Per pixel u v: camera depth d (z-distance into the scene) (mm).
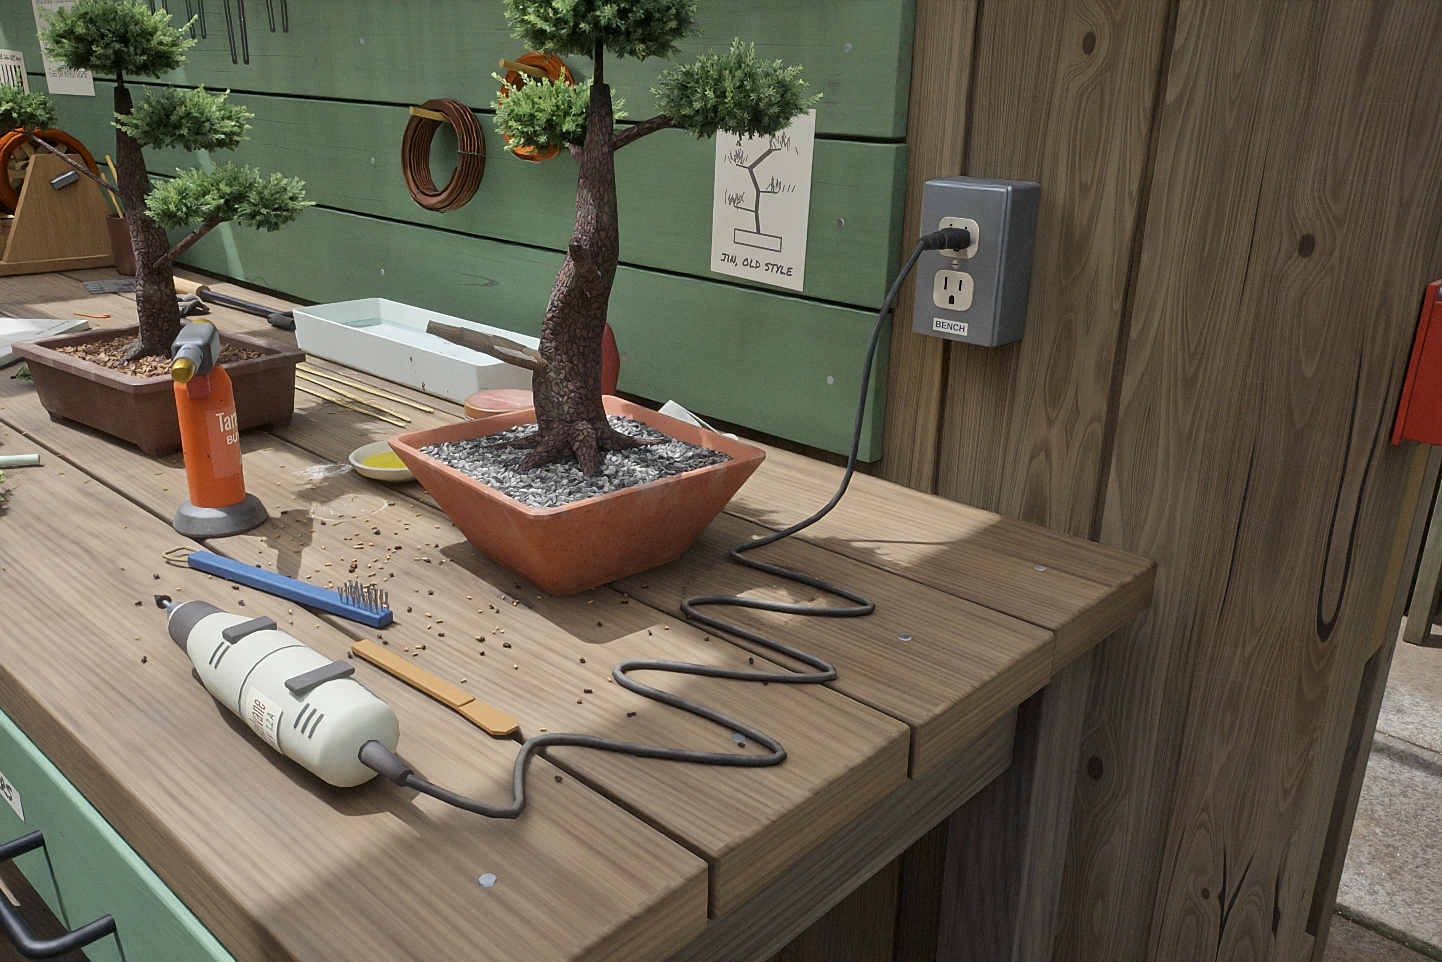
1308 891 899
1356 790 1481
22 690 634
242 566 759
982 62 866
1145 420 845
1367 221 705
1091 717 935
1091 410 870
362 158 1432
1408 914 1767
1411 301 699
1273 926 854
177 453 998
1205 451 821
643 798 544
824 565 805
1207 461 821
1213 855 872
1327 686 786
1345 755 1447
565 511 675
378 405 1151
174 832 517
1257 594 803
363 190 1448
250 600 734
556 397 773
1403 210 691
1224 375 800
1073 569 808
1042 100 841
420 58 1303
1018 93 852
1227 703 836
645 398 1180
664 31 676
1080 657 833
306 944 452
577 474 750
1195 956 903
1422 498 1333
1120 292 834
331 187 1498
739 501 919
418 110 1233
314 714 529
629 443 796
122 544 813
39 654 664
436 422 1102
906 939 1134
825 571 795
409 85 1329
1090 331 856
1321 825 875
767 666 666
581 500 688
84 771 588
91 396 1008
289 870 493
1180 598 859
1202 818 871
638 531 743
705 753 571
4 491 905
